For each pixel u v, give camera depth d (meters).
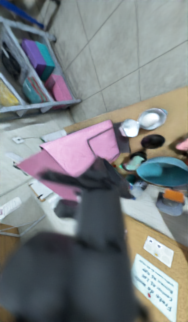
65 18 0.730
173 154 0.379
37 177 0.087
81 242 0.084
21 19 0.902
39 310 0.056
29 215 0.688
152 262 0.319
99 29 0.675
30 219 0.651
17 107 0.774
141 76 0.734
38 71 0.931
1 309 0.256
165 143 0.364
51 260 0.073
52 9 0.733
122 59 0.723
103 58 0.780
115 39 0.668
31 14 0.830
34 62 0.834
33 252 0.083
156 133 0.355
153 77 0.702
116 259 0.065
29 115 1.111
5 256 0.393
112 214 0.086
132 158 0.311
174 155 0.380
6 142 1.026
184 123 0.288
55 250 0.080
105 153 0.425
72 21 0.721
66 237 0.095
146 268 0.310
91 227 0.078
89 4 0.619
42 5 0.748
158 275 0.291
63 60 0.965
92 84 0.982
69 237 0.095
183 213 0.426
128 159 0.553
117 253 0.067
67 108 1.431
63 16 0.728
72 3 0.656
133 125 0.335
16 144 1.092
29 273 0.070
